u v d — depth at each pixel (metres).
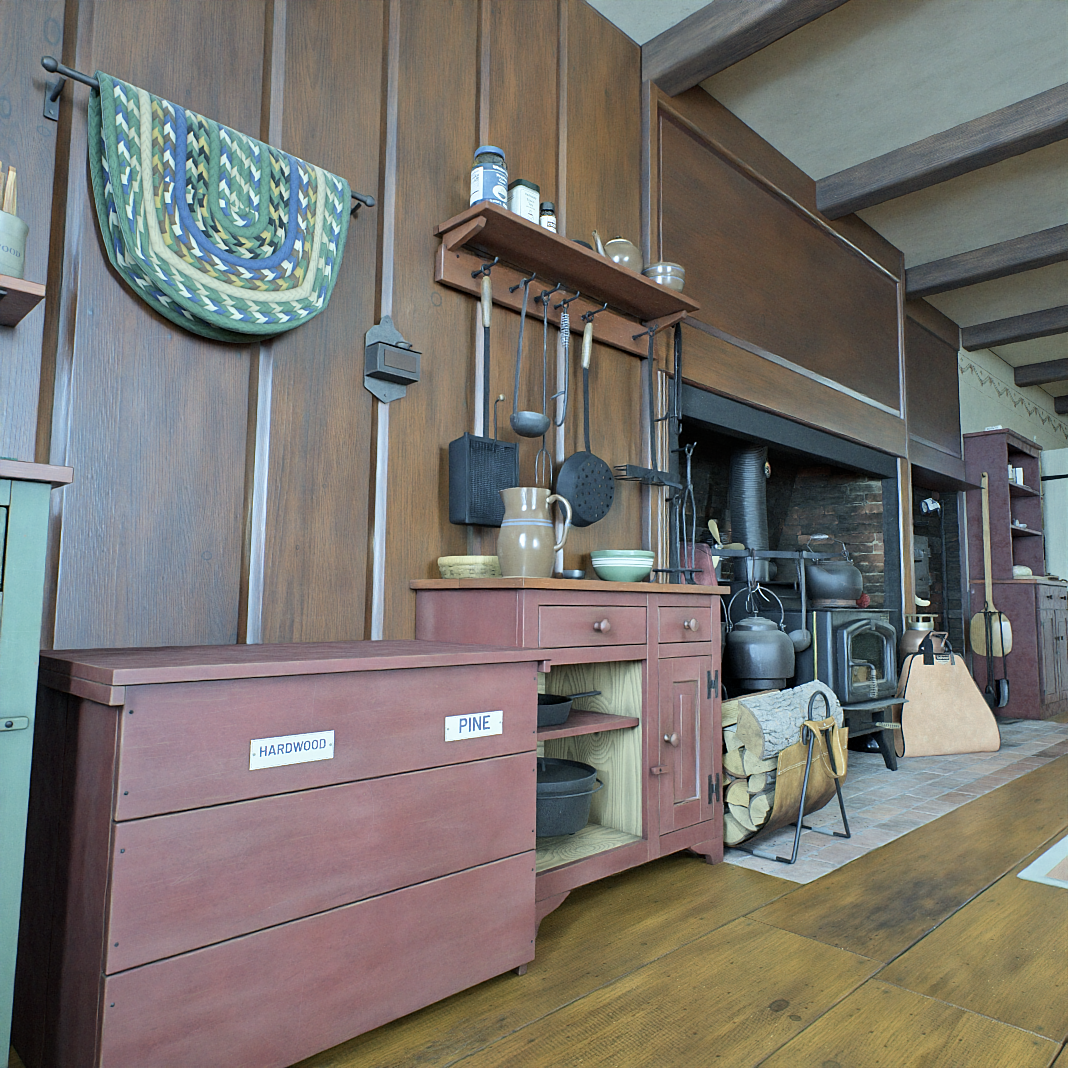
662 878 2.002
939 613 5.250
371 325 1.898
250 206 1.570
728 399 3.025
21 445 1.376
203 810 1.064
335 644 1.601
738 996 1.405
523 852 1.470
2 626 1.009
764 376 3.188
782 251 3.379
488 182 1.961
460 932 1.352
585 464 2.266
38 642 1.036
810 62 2.843
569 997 1.394
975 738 3.780
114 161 1.398
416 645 1.592
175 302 1.532
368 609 1.851
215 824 1.074
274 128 1.756
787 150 3.387
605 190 2.565
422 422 1.988
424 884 1.306
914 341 4.857
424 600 1.915
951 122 3.188
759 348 3.200
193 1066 1.036
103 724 1.049
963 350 5.533
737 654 2.856
